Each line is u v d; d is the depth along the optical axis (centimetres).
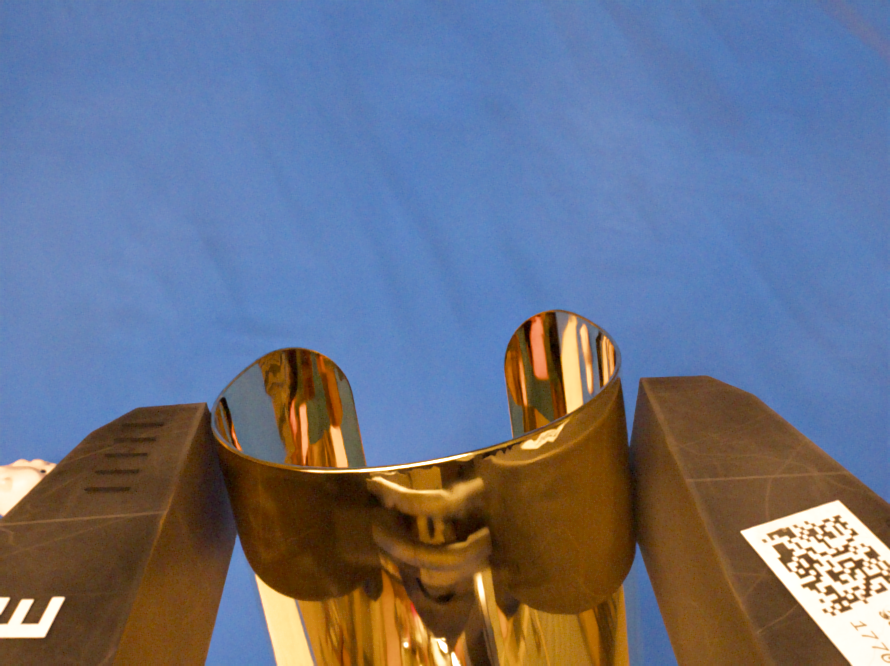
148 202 40.2
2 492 30.3
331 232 39.3
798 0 44.2
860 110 41.3
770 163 40.3
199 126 41.8
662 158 40.5
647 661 31.7
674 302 37.5
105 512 8.4
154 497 8.6
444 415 35.7
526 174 40.3
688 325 37.1
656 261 38.3
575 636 9.1
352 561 8.3
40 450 35.5
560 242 38.8
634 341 36.8
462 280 38.2
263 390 11.8
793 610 7.0
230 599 33.0
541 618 8.7
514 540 8.4
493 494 8.1
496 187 40.1
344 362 36.8
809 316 37.1
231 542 10.8
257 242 39.2
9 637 7.0
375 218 39.5
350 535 8.2
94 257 39.1
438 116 41.7
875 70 42.3
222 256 38.9
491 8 44.4
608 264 38.3
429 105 42.0
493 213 39.5
